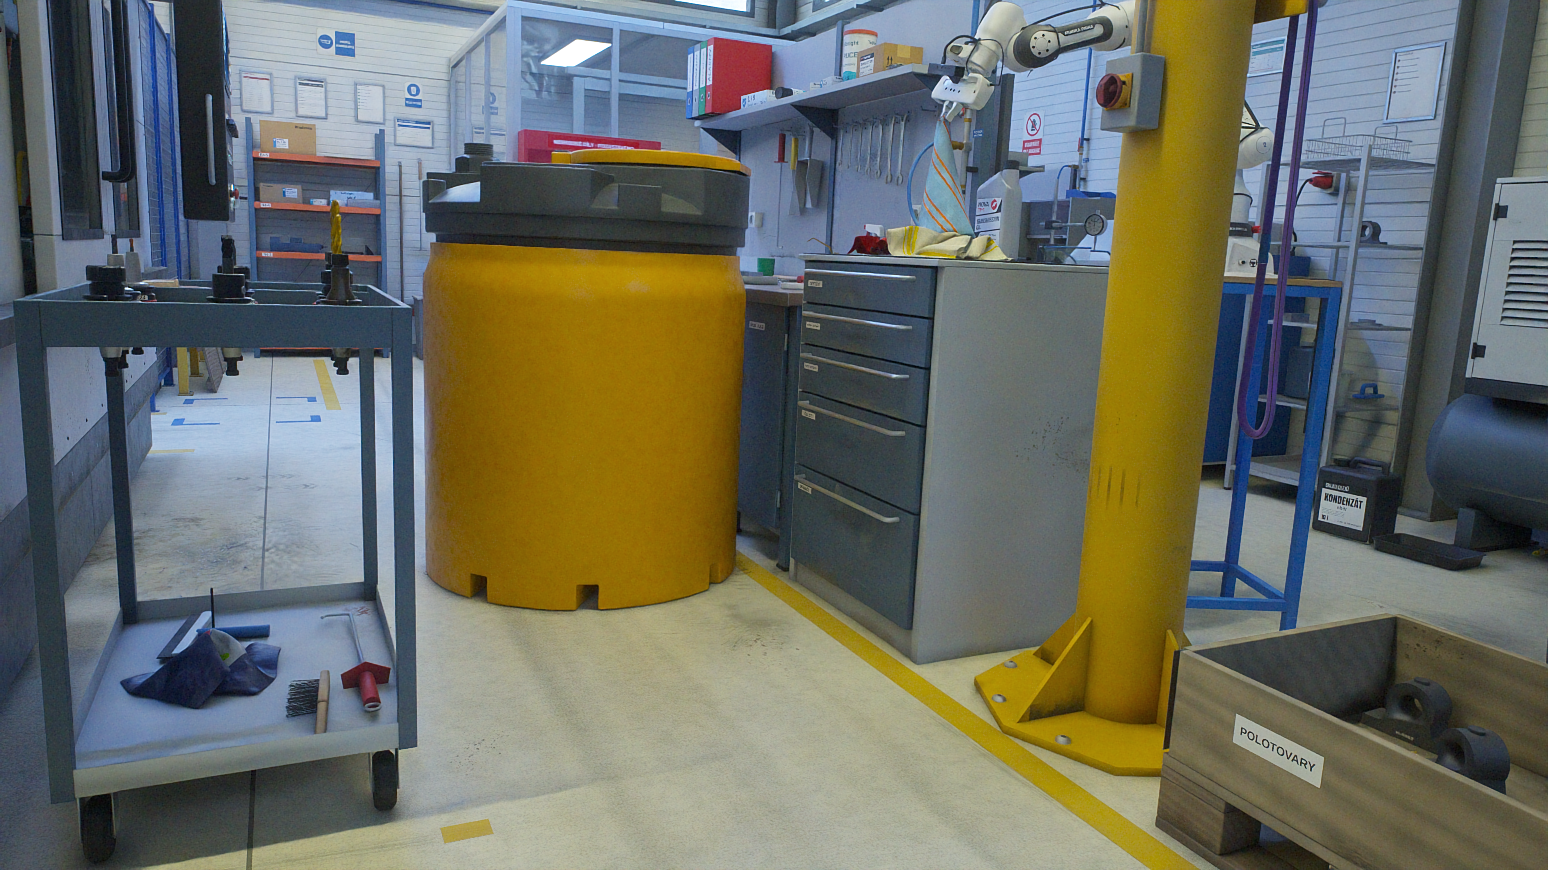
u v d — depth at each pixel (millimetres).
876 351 2647
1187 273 2068
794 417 3182
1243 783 1681
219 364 6952
